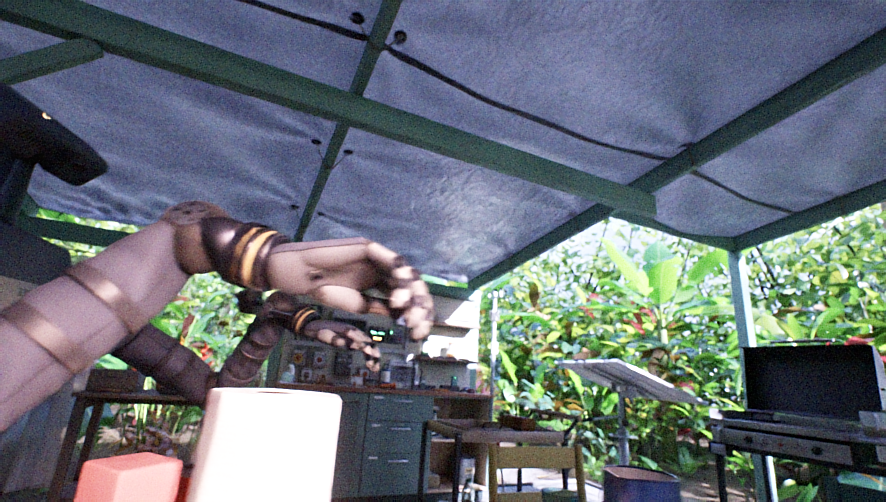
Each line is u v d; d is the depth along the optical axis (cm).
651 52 174.7
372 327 389.5
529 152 241.5
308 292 40.4
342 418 323.6
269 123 224.1
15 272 59.8
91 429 272.6
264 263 37.3
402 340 399.4
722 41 172.4
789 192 278.3
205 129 230.6
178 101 207.2
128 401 285.6
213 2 161.0
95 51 151.6
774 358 312.3
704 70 187.0
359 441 325.0
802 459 241.7
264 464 41.1
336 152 233.8
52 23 146.5
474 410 402.6
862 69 178.8
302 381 338.2
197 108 211.1
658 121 217.5
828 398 279.0
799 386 294.9
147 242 35.2
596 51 175.3
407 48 183.7
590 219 311.2
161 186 281.8
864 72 179.8
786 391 301.0
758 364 321.8
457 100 206.5
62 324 30.4
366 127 194.6
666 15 160.4
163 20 166.7
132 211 322.6
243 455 40.8
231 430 41.3
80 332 31.1
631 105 203.8
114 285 32.7
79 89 201.3
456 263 406.8
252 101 209.9
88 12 152.2
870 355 264.3
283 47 181.9
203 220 37.5
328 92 186.7
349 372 368.7
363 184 281.3
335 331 80.3
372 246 37.6
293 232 358.1
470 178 262.8
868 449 225.5
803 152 239.4
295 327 83.8
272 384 347.1
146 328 85.2
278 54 185.2
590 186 247.0
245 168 265.8
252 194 298.6
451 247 374.3
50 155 63.4
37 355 29.3
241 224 38.6
